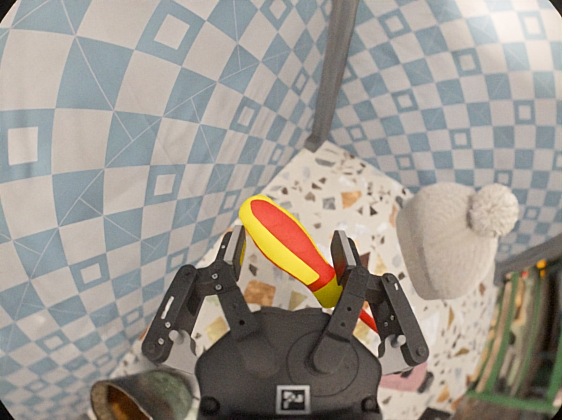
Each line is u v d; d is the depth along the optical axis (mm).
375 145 363
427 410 164
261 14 119
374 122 324
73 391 90
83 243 102
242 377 58
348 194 374
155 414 94
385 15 157
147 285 207
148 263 192
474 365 192
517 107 109
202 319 264
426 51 164
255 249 321
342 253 122
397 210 361
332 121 387
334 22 192
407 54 187
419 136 280
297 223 136
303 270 130
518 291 458
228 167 238
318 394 53
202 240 280
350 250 123
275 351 68
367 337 255
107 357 166
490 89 130
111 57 59
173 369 67
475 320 243
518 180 167
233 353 66
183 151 161
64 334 90
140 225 158
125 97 85
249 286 293
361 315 134
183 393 165
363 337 255
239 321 74
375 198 372
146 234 171
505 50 72
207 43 107
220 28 104
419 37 154
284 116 277
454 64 148
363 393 51
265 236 128
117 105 83
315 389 55
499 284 259
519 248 218
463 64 138
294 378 59
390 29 171
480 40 92
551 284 772
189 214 221
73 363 99
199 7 77
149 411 92
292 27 159
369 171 404
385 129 320
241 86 170
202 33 97
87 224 102
